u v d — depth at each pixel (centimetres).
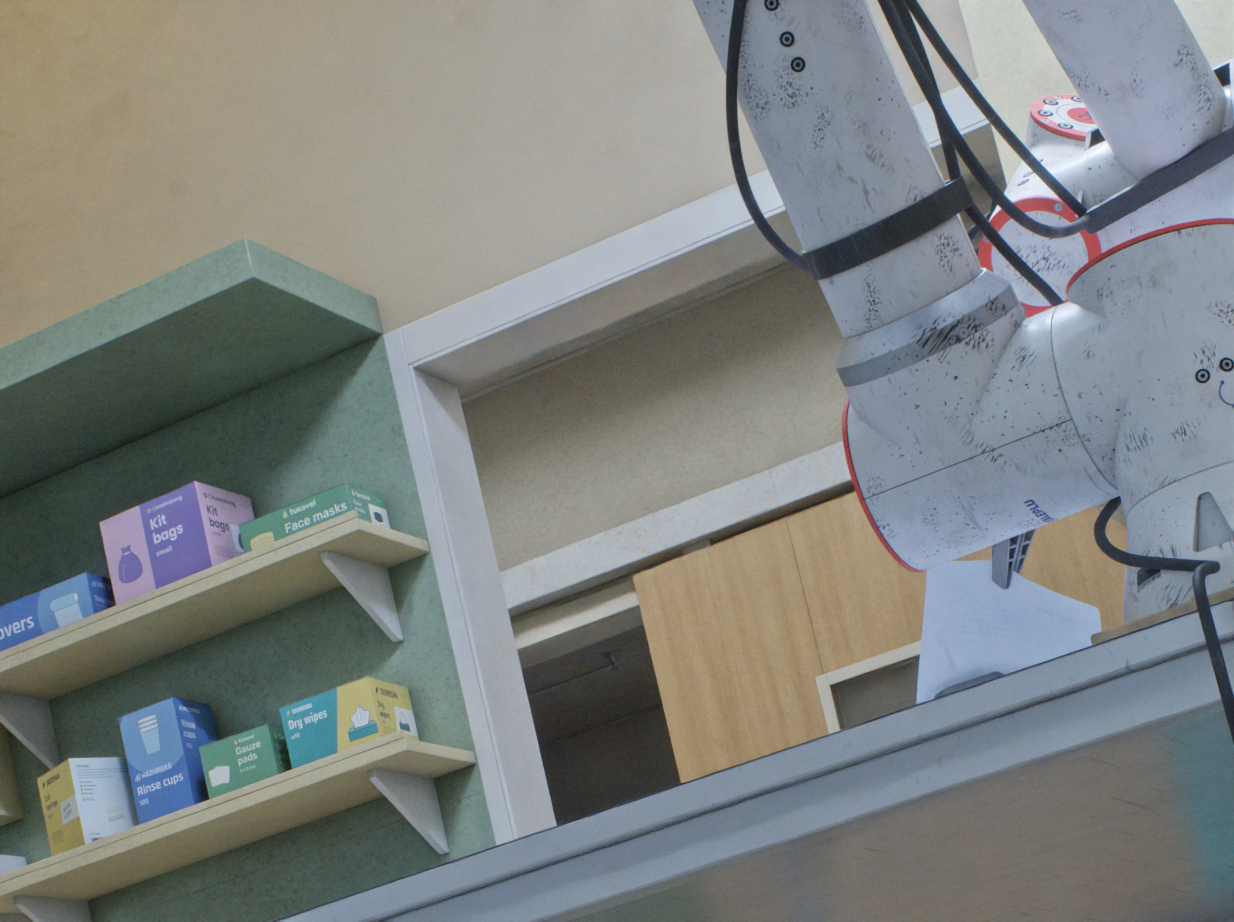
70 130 446.1
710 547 544.9
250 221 430.3
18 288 448.6
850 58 160.1
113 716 434.6
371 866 413.1
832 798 162.4
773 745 536.5
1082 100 172.3
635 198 402.1
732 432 551.6
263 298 395.8
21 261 448.6
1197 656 153.9
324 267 424.0
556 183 407.8
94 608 418.0
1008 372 163.1
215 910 424.3
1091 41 166.8
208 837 412.2
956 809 184.2
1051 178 172.8
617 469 561.9
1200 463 156.9
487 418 575.5
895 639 527.2
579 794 926.2
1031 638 208.2
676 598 547.3
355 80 423.7
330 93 425.5
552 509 567.7
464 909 172.0
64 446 432.0
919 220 162.2
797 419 545.7
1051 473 163.4
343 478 419.4
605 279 402.7
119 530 418.1
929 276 163.0
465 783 407.2
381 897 173.4
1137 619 155.8
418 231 417.3
